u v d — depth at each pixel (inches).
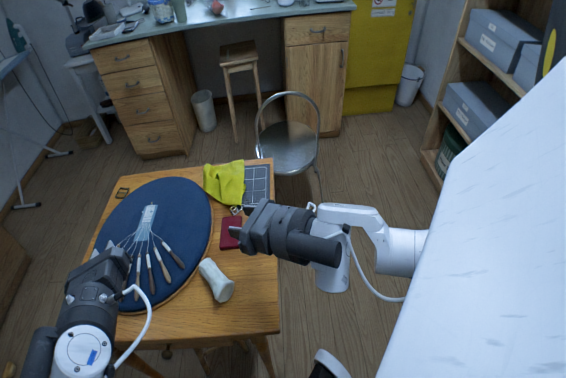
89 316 12.52
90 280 14.86
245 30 88.33
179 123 78.75
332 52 66.69
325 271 16.34
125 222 30.72
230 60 70.98
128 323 25.24
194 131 92.84
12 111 78.76
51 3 75.67
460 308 2.19
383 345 46.57
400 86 90.46
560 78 2.88
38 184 82.92
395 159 77.19
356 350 46.53
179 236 29.44
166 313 25.75
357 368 44.66
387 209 65.96
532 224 2.06
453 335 2.07
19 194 74.83
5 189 75.02
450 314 2.24
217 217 33.11
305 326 50.02
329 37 64.29
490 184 2.96
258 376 45.16
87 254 30.76
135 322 25.28
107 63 63.50
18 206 75.49
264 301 25.97
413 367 2.19
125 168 84.12
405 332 2.57
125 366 46.96
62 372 9.22
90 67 76.08
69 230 69.07
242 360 46.98
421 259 3.20
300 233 16.57
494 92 55.78
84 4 67.49
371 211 15.65
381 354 45.66
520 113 3.31
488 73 58.89
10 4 72.86
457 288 2.38
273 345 48.28
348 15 61.26
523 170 2.58
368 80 82.84
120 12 73.08
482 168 3.32
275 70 97.99
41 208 75.40
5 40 74.98
